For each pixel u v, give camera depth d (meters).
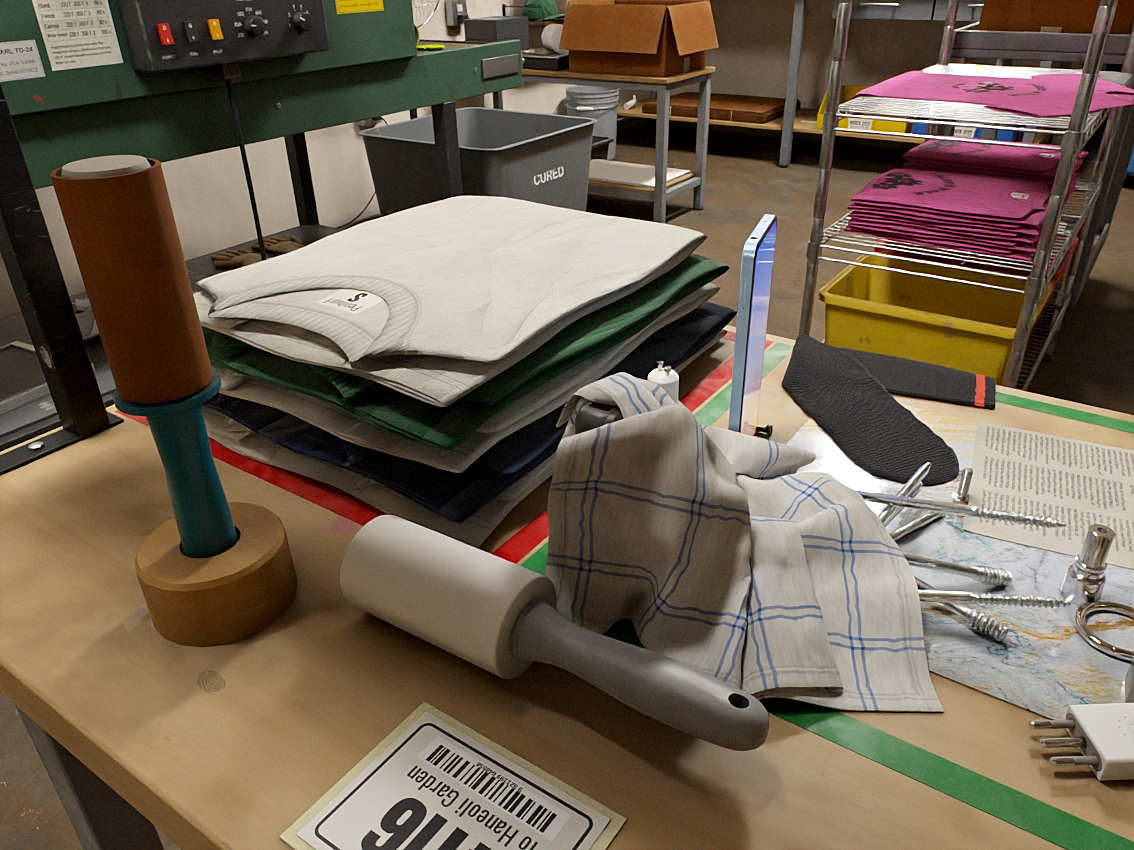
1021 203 1.712
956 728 0.385
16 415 1.756
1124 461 0.574
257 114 1.921
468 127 3.448
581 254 0.664
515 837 0.340
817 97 5.053
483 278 0.616
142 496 0.565
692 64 3.504
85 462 0.604
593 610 0.436
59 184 0.344
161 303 0.373
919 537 0.506
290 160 2.861
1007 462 0.576
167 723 0.397
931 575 0.476
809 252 1.801
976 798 0.353
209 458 0.428
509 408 0.543
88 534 0.529
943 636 0.434
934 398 0.657
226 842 0.343
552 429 0.560
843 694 0.400
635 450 0.400
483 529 0.515
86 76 1.587
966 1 3.788
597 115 4.665
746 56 5.191
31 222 0.565
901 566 0.445
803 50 4.989
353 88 2.120
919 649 0.417
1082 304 2.789
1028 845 0.334
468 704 0.403
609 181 3.704
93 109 1.632
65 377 0.610
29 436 1.705
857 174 4.410
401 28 2.169
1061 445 0.593
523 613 0.399
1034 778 0.361
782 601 0.418
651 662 0.374
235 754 0.381
